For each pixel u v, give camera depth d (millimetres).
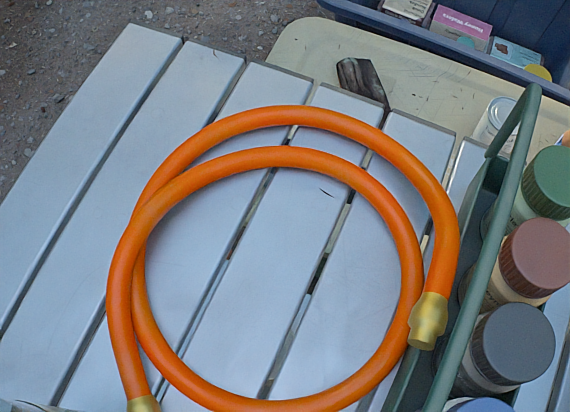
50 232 357
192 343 327
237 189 371
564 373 319
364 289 342
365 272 347
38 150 384
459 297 330
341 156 382
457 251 294
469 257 347
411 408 308
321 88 407
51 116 1256
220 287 342
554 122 869
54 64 1329
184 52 421
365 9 974
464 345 201
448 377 196
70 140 387
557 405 310
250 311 336
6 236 355
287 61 900
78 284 342
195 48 423
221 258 351
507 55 1252
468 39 1110
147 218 331
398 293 341
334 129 380
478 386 256
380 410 311
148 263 348
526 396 313
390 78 898
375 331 331
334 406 298
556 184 269
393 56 914
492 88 885
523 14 1204
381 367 307
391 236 357
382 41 921
